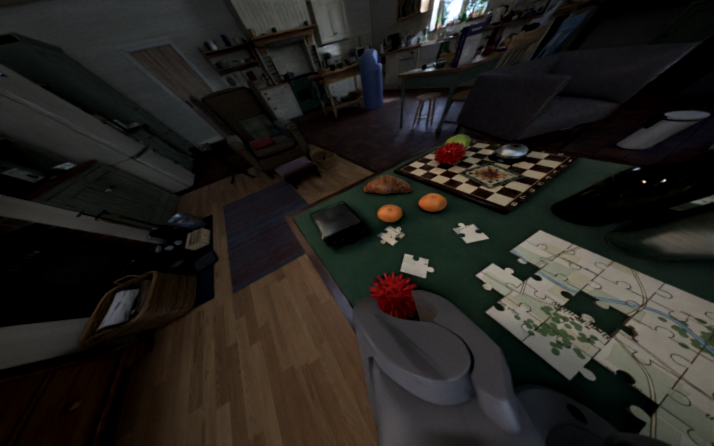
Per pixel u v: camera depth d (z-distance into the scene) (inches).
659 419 5.40
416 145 74.25
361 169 68.91
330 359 26.92
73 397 24.08
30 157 53.77
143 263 46.71
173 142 119.85
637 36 77.15
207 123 154.75
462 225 12.11
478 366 2.49
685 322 6.74
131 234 51.95
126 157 68.78
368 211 15.39
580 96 41.38
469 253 10.67
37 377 23.15
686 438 5.10
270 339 30.76
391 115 113.21
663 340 6.52
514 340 7.45
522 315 7.90
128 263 44.65
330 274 11.64
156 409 26.87
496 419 2.00
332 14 135.85
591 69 38.02
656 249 7.79
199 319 36.37
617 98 37.93
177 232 61.72
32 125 52.33
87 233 44.00
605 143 50.18
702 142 43.01
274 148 67.25
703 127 46.71
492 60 58.49
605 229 10.04
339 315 31.28
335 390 24.28
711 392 5.55
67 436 21.85
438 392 2.31
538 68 43.26
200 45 120.04
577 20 46.40
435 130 81.51
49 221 39.00
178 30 110.97
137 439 24.82
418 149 71.23
